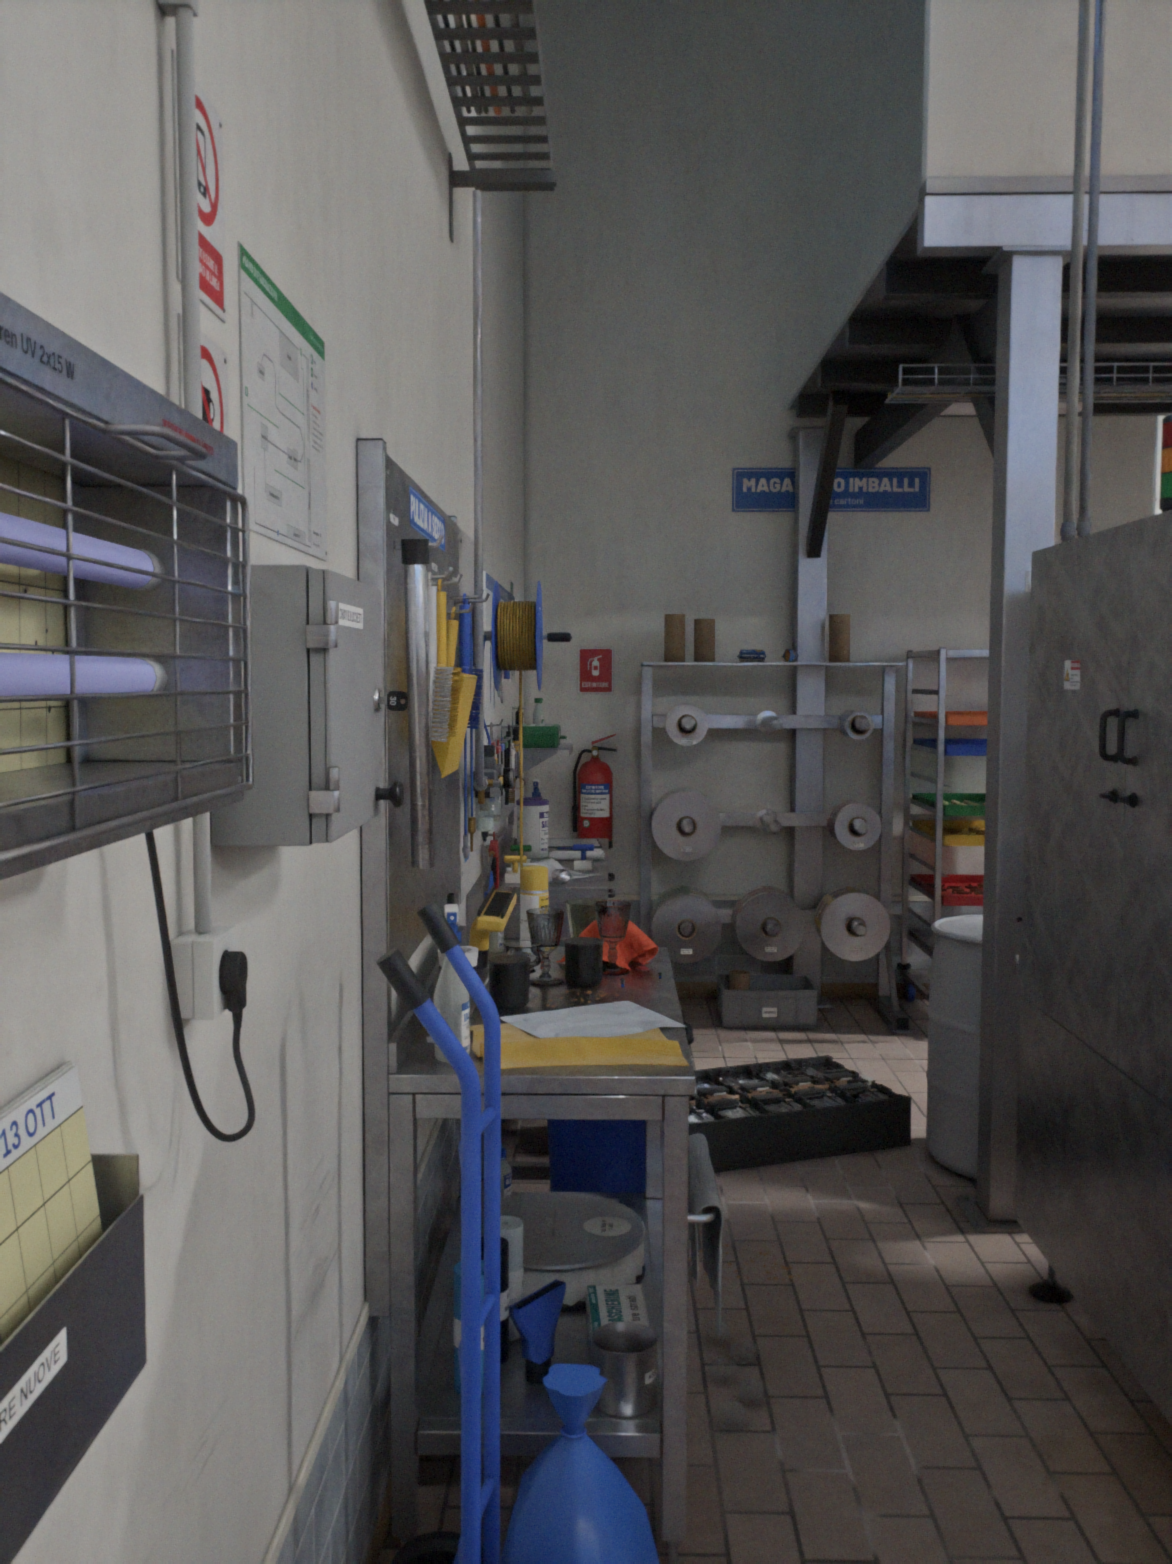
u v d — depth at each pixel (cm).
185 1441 125.1
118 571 86.2
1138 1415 272.7
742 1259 344.5
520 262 584.4
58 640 92.3
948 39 341.4
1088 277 294.4
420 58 276.5
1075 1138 288.8
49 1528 94.8
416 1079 213.1
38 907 92.3
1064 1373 288.9
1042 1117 310.6
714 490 610.4
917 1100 474.7
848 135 598.2
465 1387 166.7
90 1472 102.2
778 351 605.4
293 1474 168.3
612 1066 217.9
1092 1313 278.7
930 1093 411.7
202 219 128.2
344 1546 198.2
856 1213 374.3
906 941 616.2
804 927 581.6
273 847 156.7
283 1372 162.8
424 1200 282.7
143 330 112.8
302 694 130.4
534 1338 230.4
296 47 167.6
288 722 130.6
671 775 620.0
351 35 203.1
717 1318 217.7
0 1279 81.8
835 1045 545.5
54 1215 89.8
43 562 75.6
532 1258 261.3
